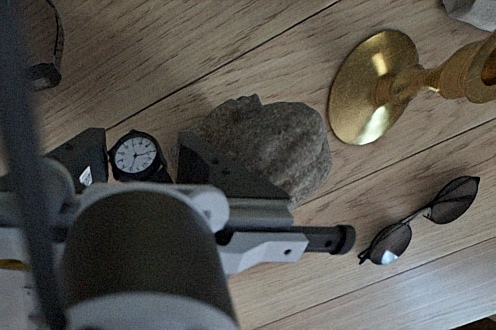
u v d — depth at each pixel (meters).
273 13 0.242
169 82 0.263
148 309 0.052
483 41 0.175
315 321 0.439
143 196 0.079
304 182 0.171
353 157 0.312
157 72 0.258
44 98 0.262
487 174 0.334
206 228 0.085
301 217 0.345
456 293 0.431
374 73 0.260
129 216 0.072
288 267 0.382
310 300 0.416
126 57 0.250
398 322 0.454
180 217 0.077
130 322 0.052
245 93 0.272
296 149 0.161
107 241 0.067
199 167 0.141
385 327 0.458
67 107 0.267
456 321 0.464
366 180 0.327
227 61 0.258
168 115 0.277
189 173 0.152
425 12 0.250
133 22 0.239
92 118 0.273
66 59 0.248
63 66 0.250
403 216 0.355
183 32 0.245
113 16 0.236
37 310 0.683
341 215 0.347
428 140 0.308
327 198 0.334
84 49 0.245
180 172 0.158
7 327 0.714
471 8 0.236
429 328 0.467
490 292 0.435
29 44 0.241
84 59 0.249
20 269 0.640
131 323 0.052
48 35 0.239
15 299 0.672
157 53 0.251
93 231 0.072
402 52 0.259
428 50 0.265
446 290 0.426
